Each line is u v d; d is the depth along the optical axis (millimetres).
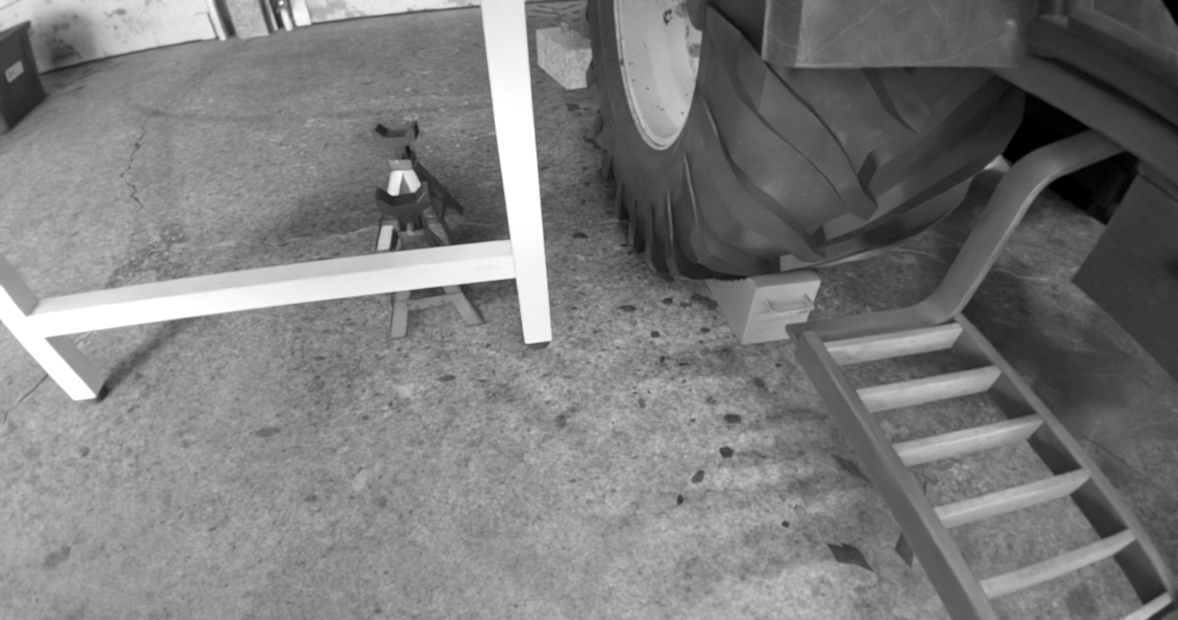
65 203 1465
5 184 1601
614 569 705
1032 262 1162
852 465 805
